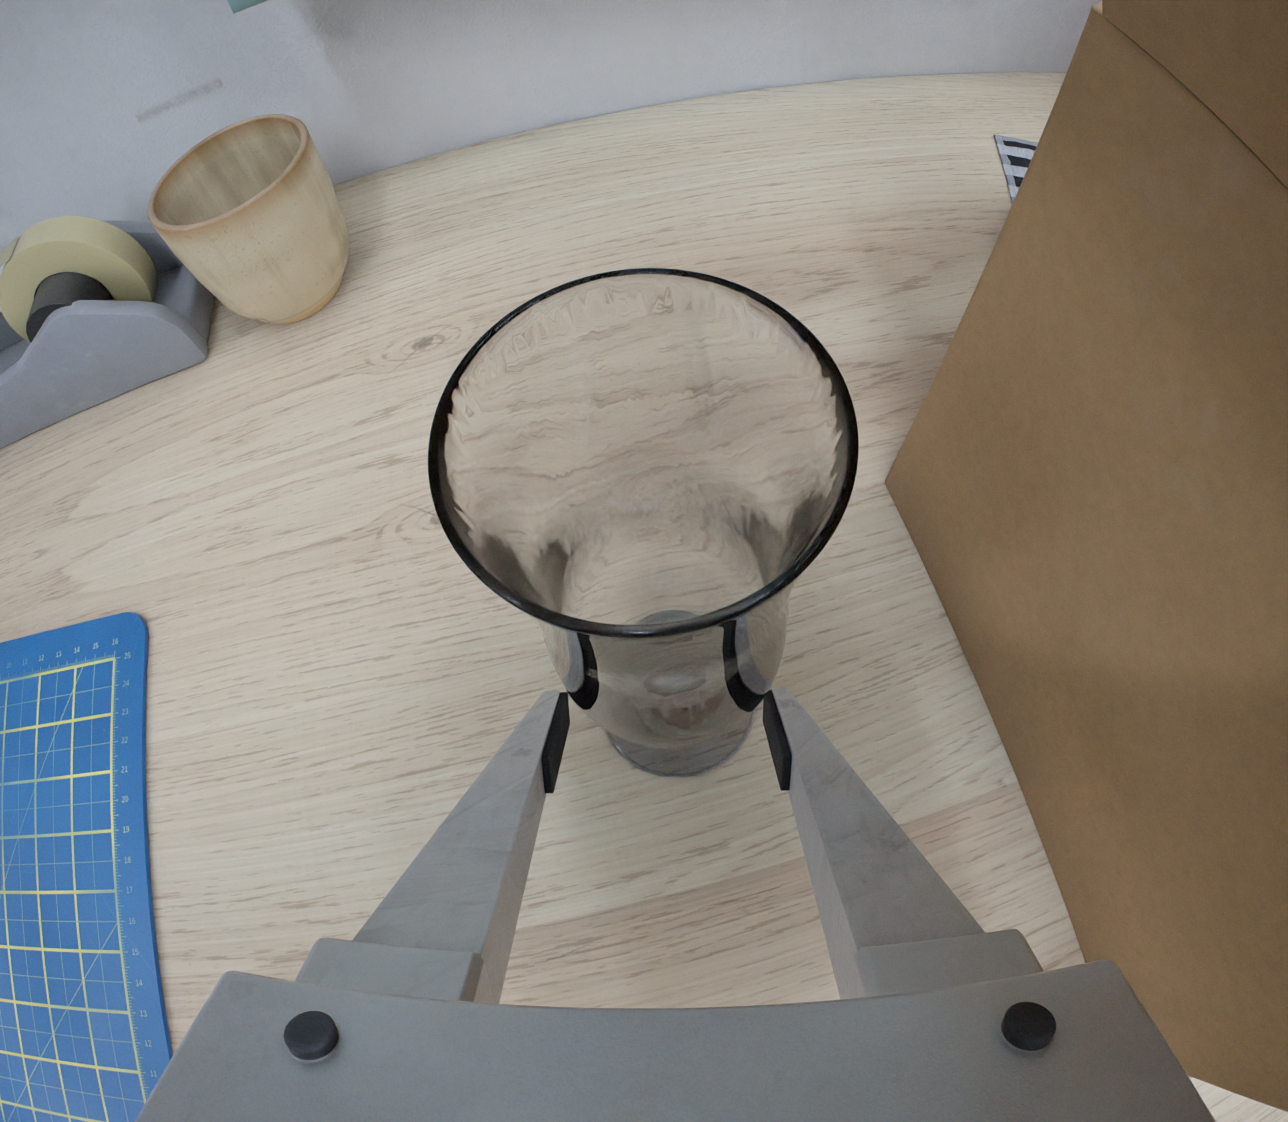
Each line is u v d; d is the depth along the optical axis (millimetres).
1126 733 165
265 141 288
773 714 167
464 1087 59
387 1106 56
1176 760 146
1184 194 100
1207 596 126
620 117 383
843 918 101
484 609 268
